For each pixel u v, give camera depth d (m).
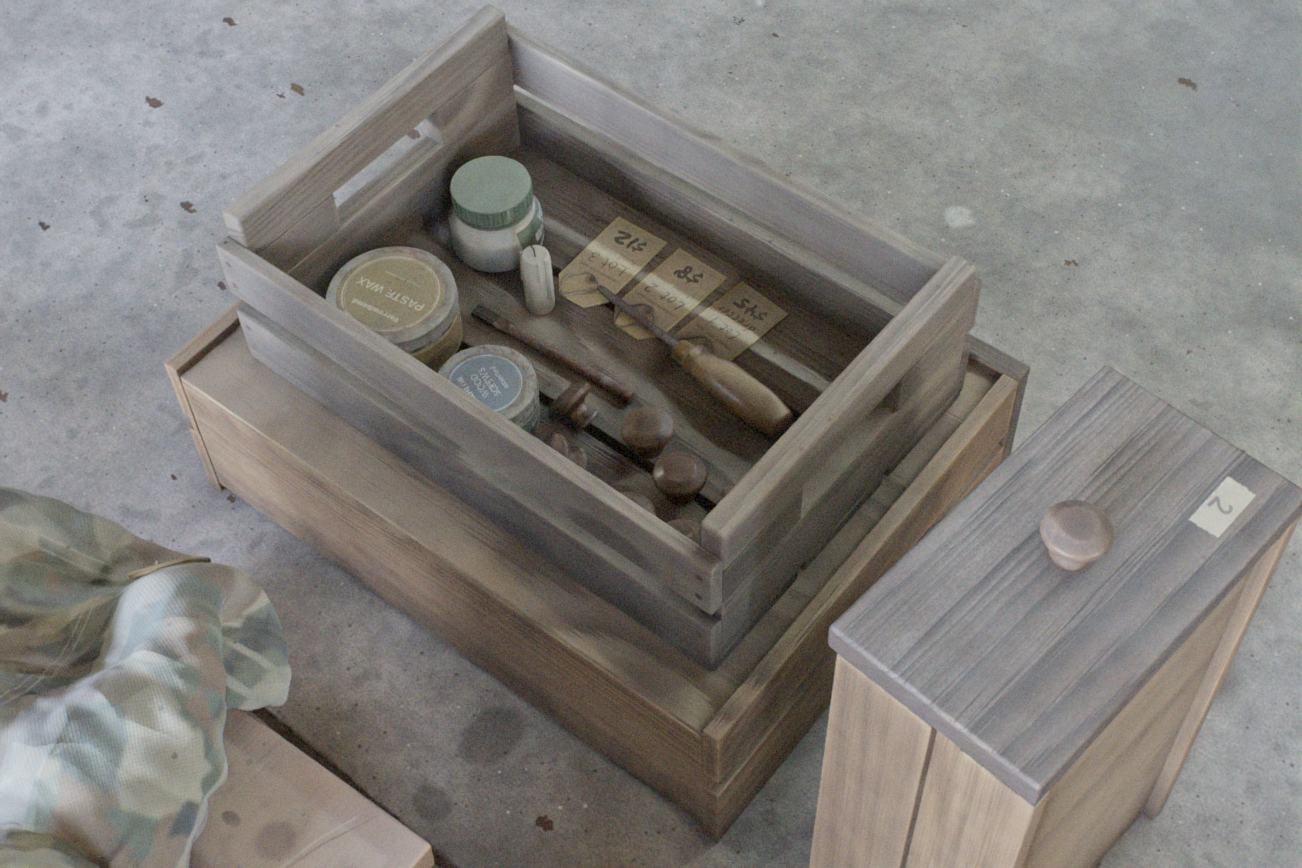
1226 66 1.772
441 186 1.412
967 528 0.972
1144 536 0.967
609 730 1.265
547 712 1.323
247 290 1.276
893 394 1.210
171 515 1.457
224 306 1.595
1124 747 1.055
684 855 1.271
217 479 1.457
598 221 1.420
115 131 1.735
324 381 1.294
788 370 1.325
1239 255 1.617
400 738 1.330
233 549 1.436
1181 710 1.143
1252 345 1.552
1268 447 1.485
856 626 0.935
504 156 1.462
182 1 1.854
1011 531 0.970
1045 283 1.599
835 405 1.130
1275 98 1.743
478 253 1.370
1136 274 1.604
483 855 1.273
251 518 1.454
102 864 0.745
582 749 1.323
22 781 0.741
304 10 1.843
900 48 1.795
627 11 1.835
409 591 1.340
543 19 1.829
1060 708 0.904
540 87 1.400
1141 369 1.537
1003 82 1.762
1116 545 0.964
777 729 1.253
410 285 1.317
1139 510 0.978
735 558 1.108
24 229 1.656
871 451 1.218
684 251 1.396
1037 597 0.944
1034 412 1.510
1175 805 1.290
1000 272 1.608
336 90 1.767
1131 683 0.912
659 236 1.408
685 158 1.336
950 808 0.958
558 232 1.414
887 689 0.929
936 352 1.222
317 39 1.815
